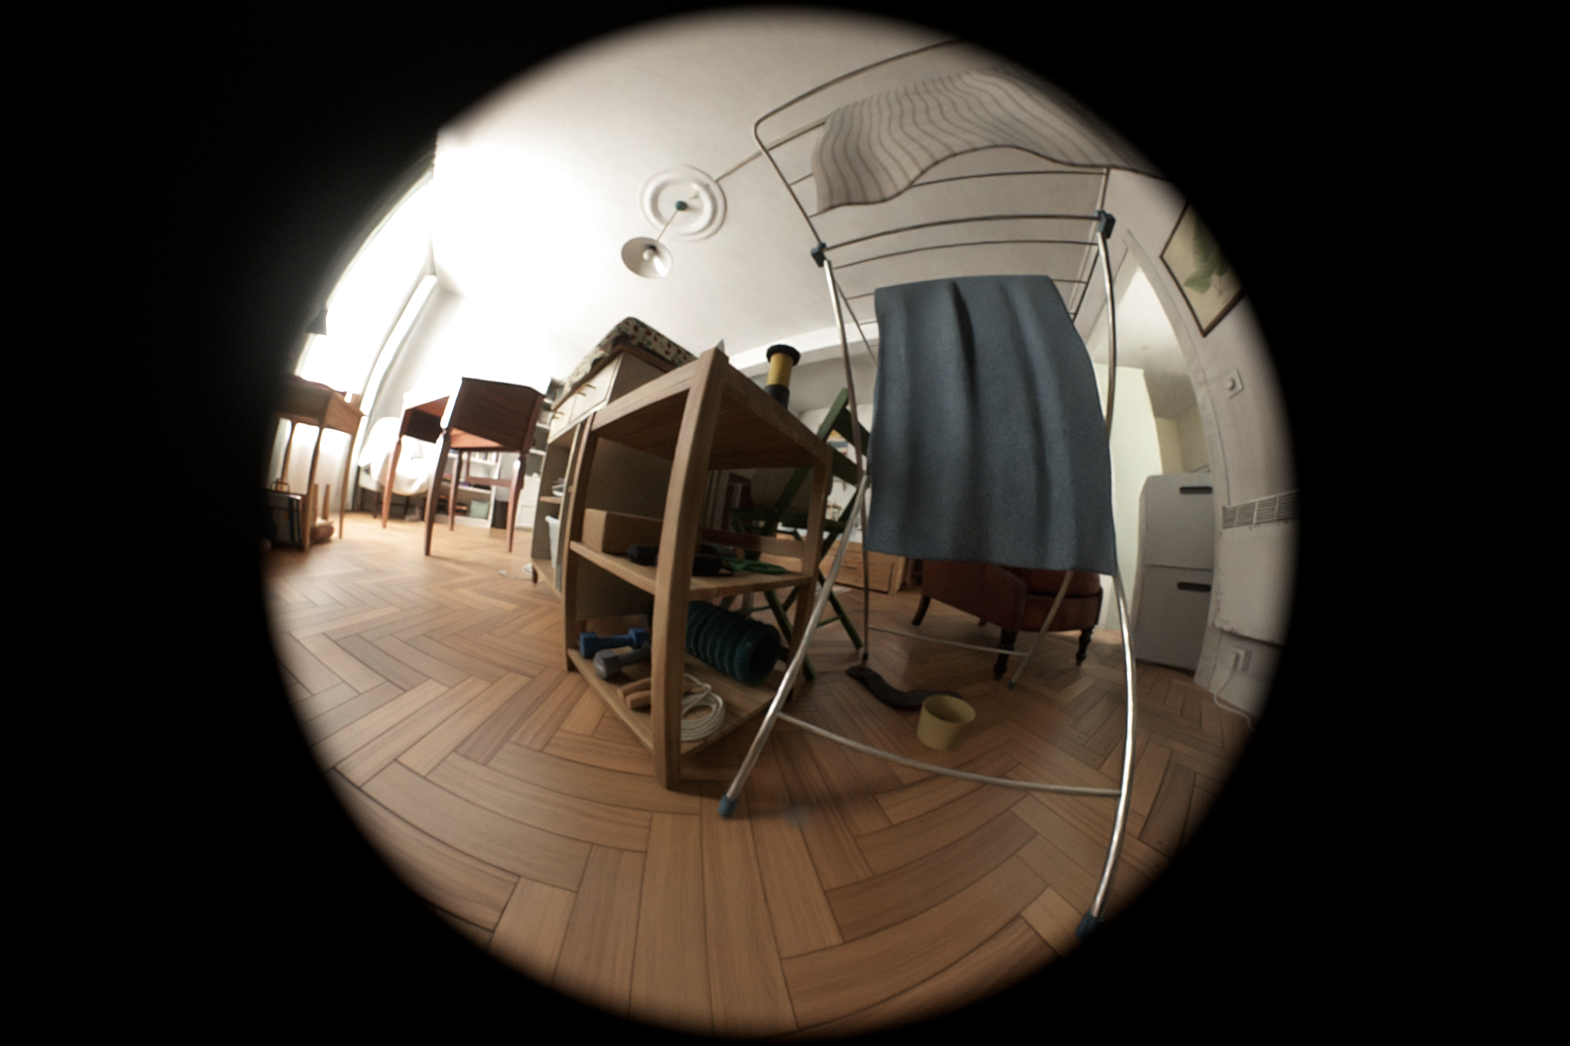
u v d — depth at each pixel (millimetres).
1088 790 107
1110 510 223
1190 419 1100
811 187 1011
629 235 1356
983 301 326
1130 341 1054
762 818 248
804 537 2731
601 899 89
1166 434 1487
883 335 431
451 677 277
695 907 110
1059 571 608
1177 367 857
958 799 257
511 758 208
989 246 1071
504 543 1590
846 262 1624
